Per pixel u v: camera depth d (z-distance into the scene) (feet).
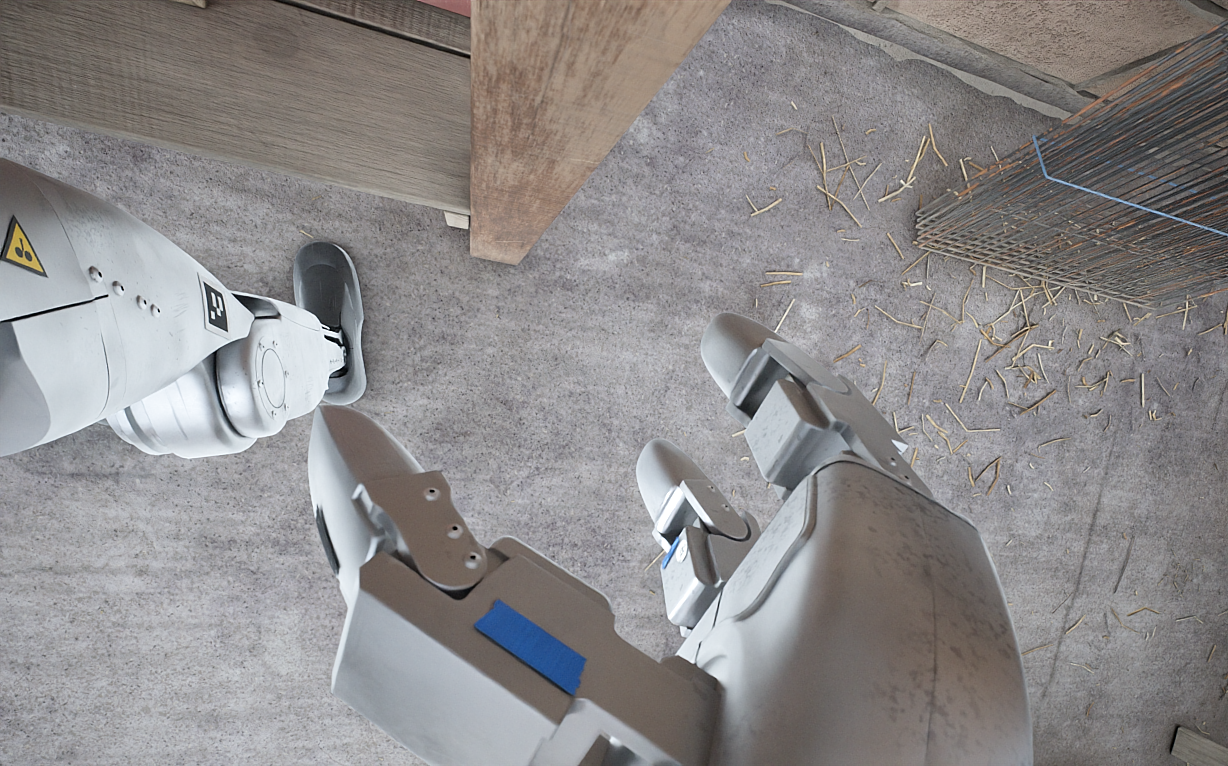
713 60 2.580
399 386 2.401
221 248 2.154
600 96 0.650
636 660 0.273
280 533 2.352
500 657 0.245
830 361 2.979
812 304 2.901
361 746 2.573
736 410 0.551
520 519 2.631
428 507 0.301
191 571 2.280
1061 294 3.361
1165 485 3.864
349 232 2.267
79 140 1.991
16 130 1.940
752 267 2.779
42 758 2.226
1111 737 4.088
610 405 2.675
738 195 2.706
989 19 2.524
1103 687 3.983
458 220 1.599
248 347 1.136
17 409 0.552
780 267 2.821
